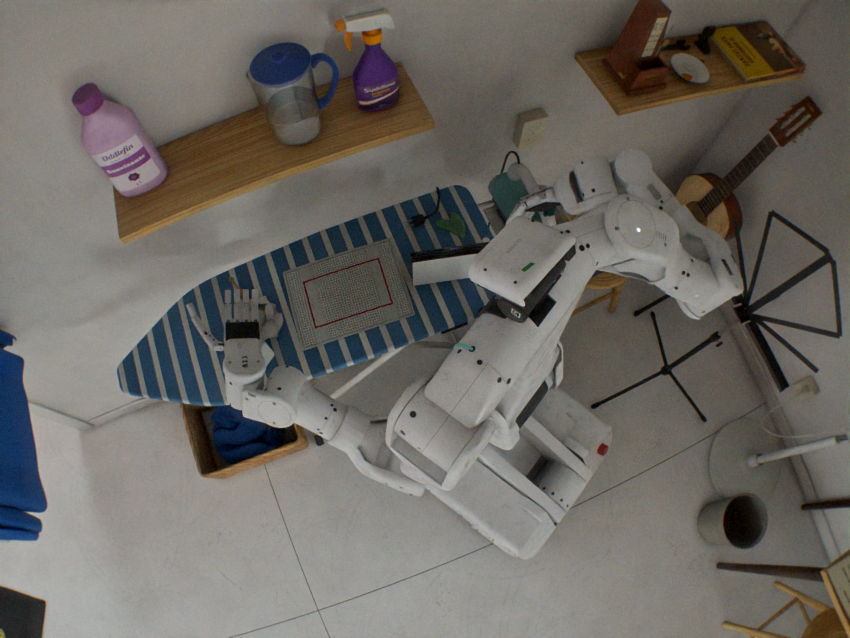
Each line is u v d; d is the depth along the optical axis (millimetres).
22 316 1233
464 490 1666
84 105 698
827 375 1708
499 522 1634
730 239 1856
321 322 1301
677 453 2063
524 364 815
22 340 1327
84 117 730
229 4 750
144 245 1236
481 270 739
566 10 1032
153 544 1953
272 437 2009
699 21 1176
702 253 995
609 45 1187
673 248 887
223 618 1870
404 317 1304
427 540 1973
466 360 788
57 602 1855
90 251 1155
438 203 1390
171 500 2010
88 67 726
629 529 1974
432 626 1872
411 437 817
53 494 2001
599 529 1977
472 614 1885
